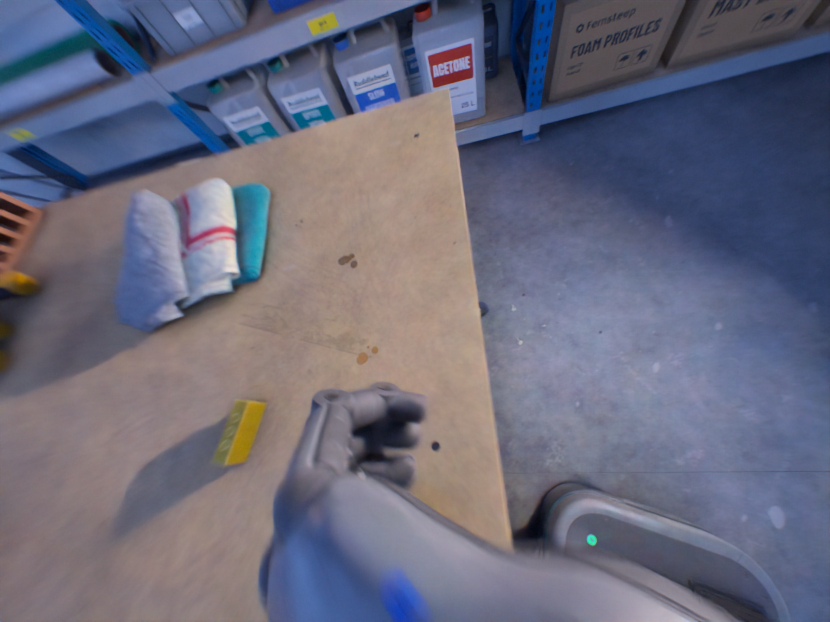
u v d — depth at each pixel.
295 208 0.421
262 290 0.378
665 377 1.005
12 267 0.546
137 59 1.152
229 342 0.360
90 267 0.492
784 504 0.828
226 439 0.284
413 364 0.292
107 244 0.505
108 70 1.262
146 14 1.074
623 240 1.216
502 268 1.304
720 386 0.960
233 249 0.374
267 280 0.383
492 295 1.269
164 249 0.356
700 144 1.290
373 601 0.054
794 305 0.992
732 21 1.150
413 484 0.253
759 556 0.803
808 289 0.999
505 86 1.514
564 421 1.030
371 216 0.379
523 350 1.153
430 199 0.365
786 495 0.833
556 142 1.487
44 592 0.300
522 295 1.234
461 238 0.333
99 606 0.281
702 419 0.940
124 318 0.383
